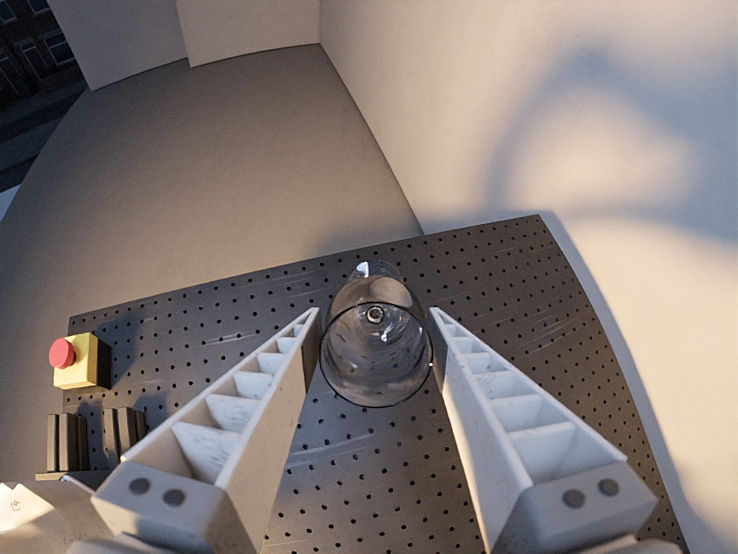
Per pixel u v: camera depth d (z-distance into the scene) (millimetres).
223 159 1592
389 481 310
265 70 2220
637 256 427
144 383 336
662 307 384
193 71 2281
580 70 426
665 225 357
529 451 61
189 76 2223
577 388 373
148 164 1571
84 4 1547
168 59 2406
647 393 418
